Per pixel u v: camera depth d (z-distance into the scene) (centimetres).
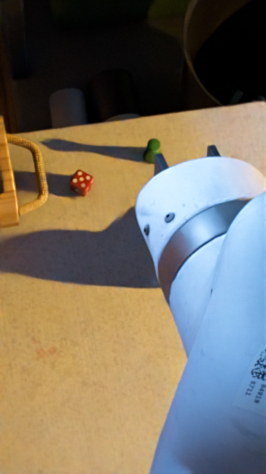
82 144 108.3
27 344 101.3
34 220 105.4
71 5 169.8
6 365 100.6
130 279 103.8
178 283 60.5
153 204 64.9
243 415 45.4
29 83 173.4
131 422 99.2
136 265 104.2
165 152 108.3
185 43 146.3
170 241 61.9
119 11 173.8
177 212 63.4
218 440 45.9
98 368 100.7
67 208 106.0
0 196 100.2
